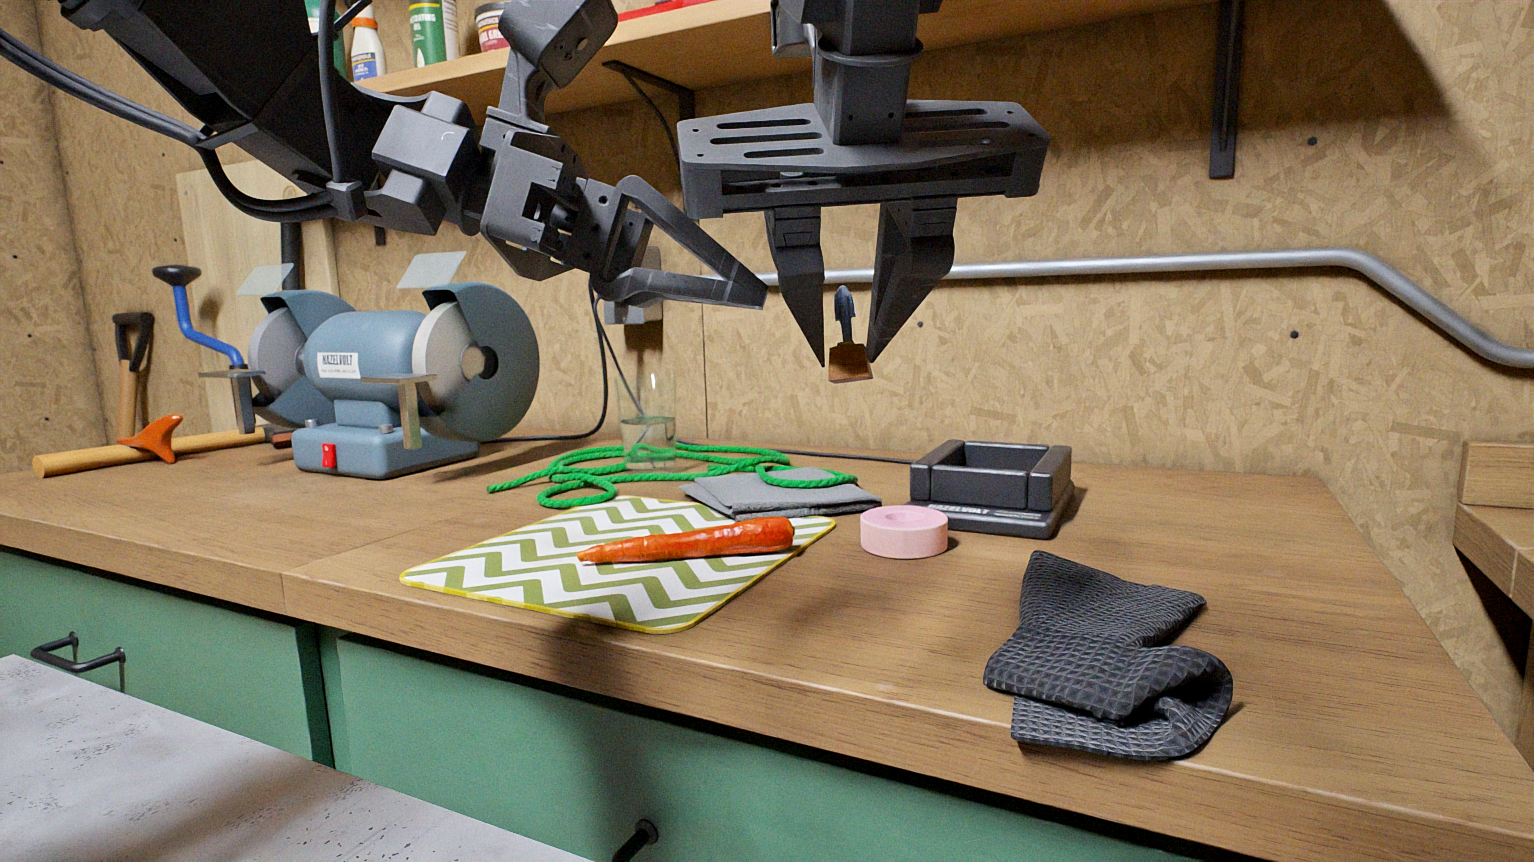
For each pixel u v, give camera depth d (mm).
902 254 353
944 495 716
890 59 293
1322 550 612
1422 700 391
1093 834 390
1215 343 867
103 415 1982
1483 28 730
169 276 1523
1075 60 885
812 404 1097
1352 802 319
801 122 342
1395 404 804
